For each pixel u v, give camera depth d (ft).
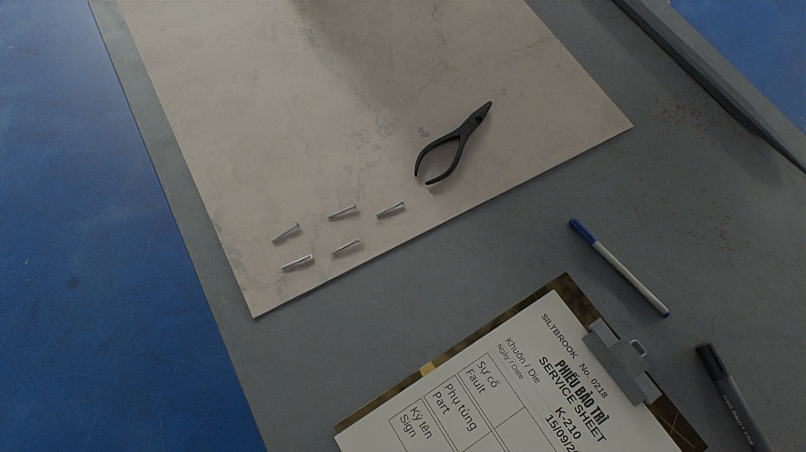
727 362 1.849
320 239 2.025
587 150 2.218
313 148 2.200
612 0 2.591
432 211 2.080
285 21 2.502
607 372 1.817
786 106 5.559
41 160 5.202
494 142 2.220
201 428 4.167
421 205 2.091
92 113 5.447
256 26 2.487
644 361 1.780
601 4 2.579
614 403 1.774
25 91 5.560
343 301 1.931
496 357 1.836
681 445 1.722
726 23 6.056
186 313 4.560
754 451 1.706
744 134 2.260
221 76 2.358
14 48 5.810
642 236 2.052
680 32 2.505
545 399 1.777
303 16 2.516
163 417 4.200
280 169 2.156
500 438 1.725
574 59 2.417
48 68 5.694
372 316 1.908
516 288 1.958
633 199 2.121
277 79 2.354
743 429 1.726
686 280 1.976
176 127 2.239
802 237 2.056
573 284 1.954
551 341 1.861
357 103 2.301
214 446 4.112
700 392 1.805
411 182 2.135
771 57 5.845
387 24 2.499
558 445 1.717
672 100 2.334
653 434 1.733
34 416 4.195
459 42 2.455
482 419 1.749
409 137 2.228
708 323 1.907
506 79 2.364
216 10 2.528
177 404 4.242
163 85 2.334
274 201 2.093
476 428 1.737
